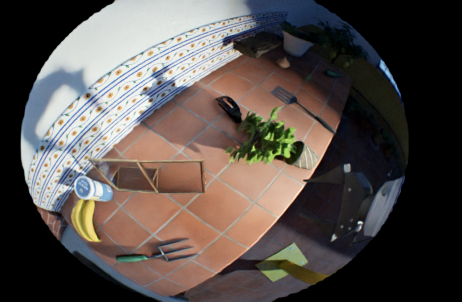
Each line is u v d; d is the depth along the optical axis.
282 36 0.985
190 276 0.379
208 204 0.493
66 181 0.417
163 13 0.299
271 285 0.927
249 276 1.011
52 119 0.273
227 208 0.489
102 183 0.456
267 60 0.773
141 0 0.200
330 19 0.913
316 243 1.133
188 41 0.455
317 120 0.631
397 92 0.802
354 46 0.801
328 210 1.276
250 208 0.490
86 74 0.289
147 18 0.282
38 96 0.183
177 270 0.388
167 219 0.467
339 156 1.508
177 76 0.564
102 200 0.439
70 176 0.428
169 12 0.308
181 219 0.470
